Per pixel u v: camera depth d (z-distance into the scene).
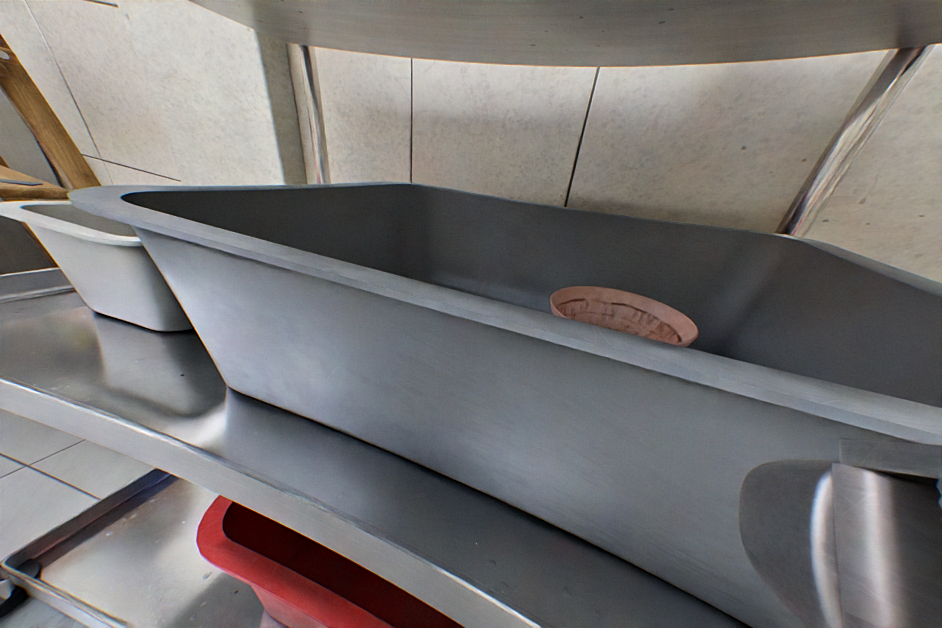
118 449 0.256
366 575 0.479
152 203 0.266
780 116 0.466
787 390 0.119
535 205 0.488
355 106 0.678
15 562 0.481
